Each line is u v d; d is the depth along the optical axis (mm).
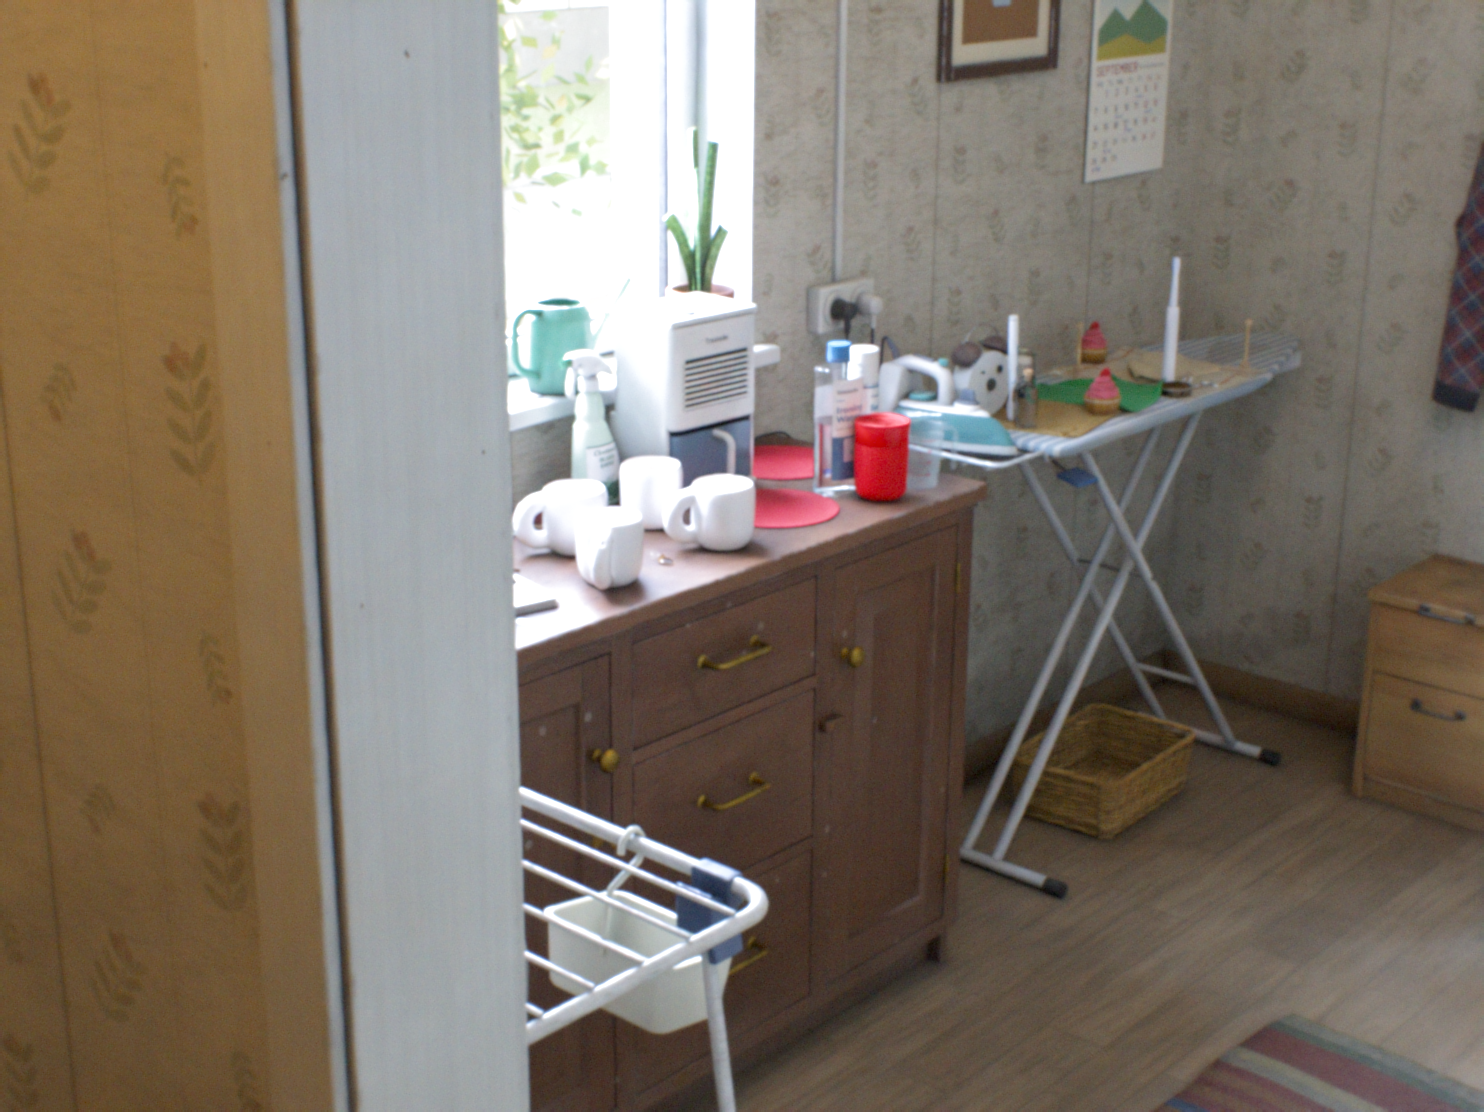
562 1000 2927
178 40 1089
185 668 1222
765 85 3510
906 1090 3303
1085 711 4438
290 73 1033
